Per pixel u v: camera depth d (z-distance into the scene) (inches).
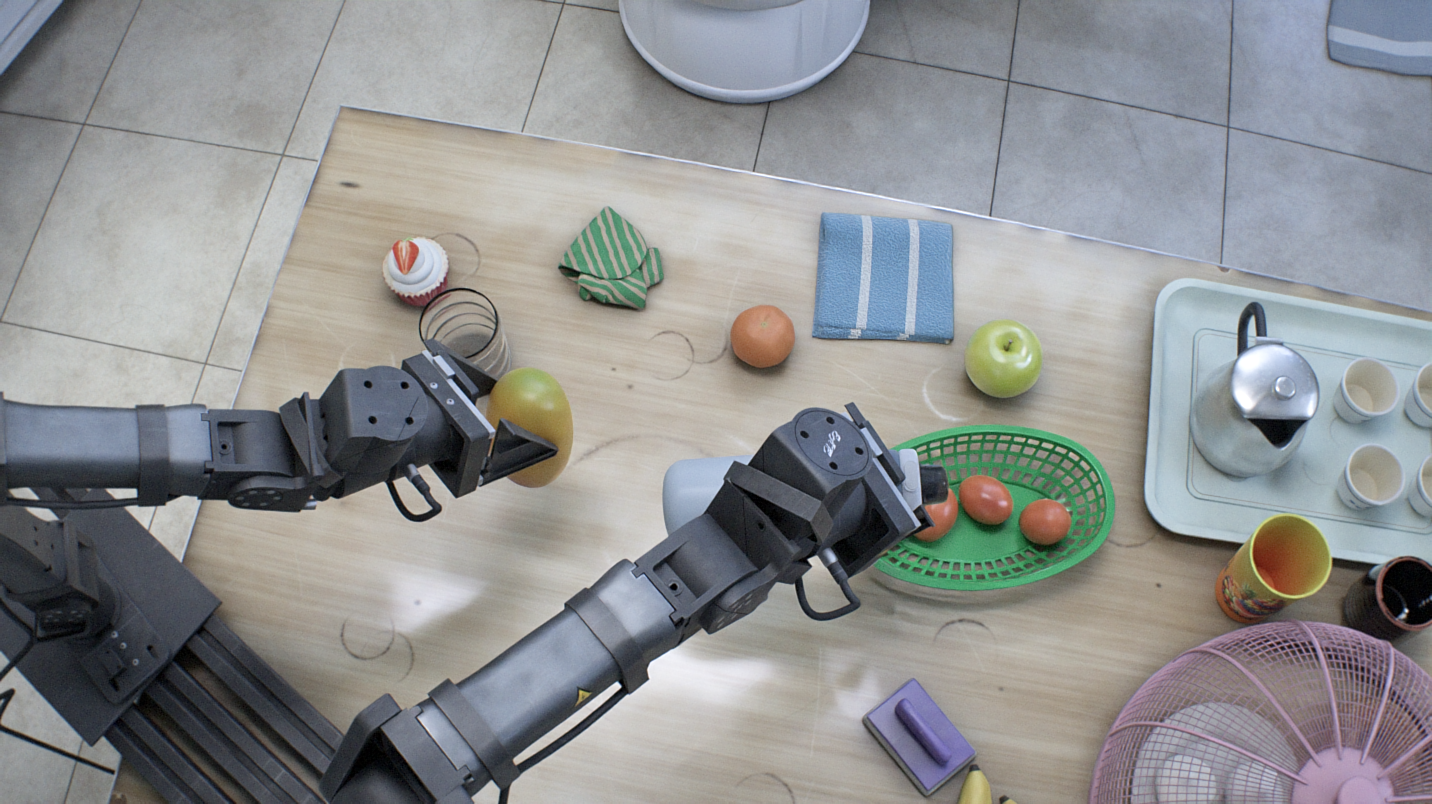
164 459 39.42
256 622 54.03
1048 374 58.11
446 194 60.97
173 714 51.05
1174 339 58.58
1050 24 100.42
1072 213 94.67
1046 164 96.05
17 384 89.56
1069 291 59.51
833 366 58.16
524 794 51.79
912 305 58.87
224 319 91.34
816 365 58.17
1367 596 51.87
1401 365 58.26
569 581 54.80
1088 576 55.00
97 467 38.52
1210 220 94.64
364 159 61.62
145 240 93.50
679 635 36.62
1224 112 97.91
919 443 54.95
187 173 95.43
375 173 61.36
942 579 54.08
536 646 35.03
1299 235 94.34
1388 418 57.36
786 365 58.16
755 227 60.46
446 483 46.32
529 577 54.84
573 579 54.83
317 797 50.46
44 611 46.77
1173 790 50.74
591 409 57.39
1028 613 54.45
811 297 59.28
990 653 53.88
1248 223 94.61
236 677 51.62
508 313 58.92
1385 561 54.25
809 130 96.80
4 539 42.17
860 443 38.11
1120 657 53.82
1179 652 53.89
